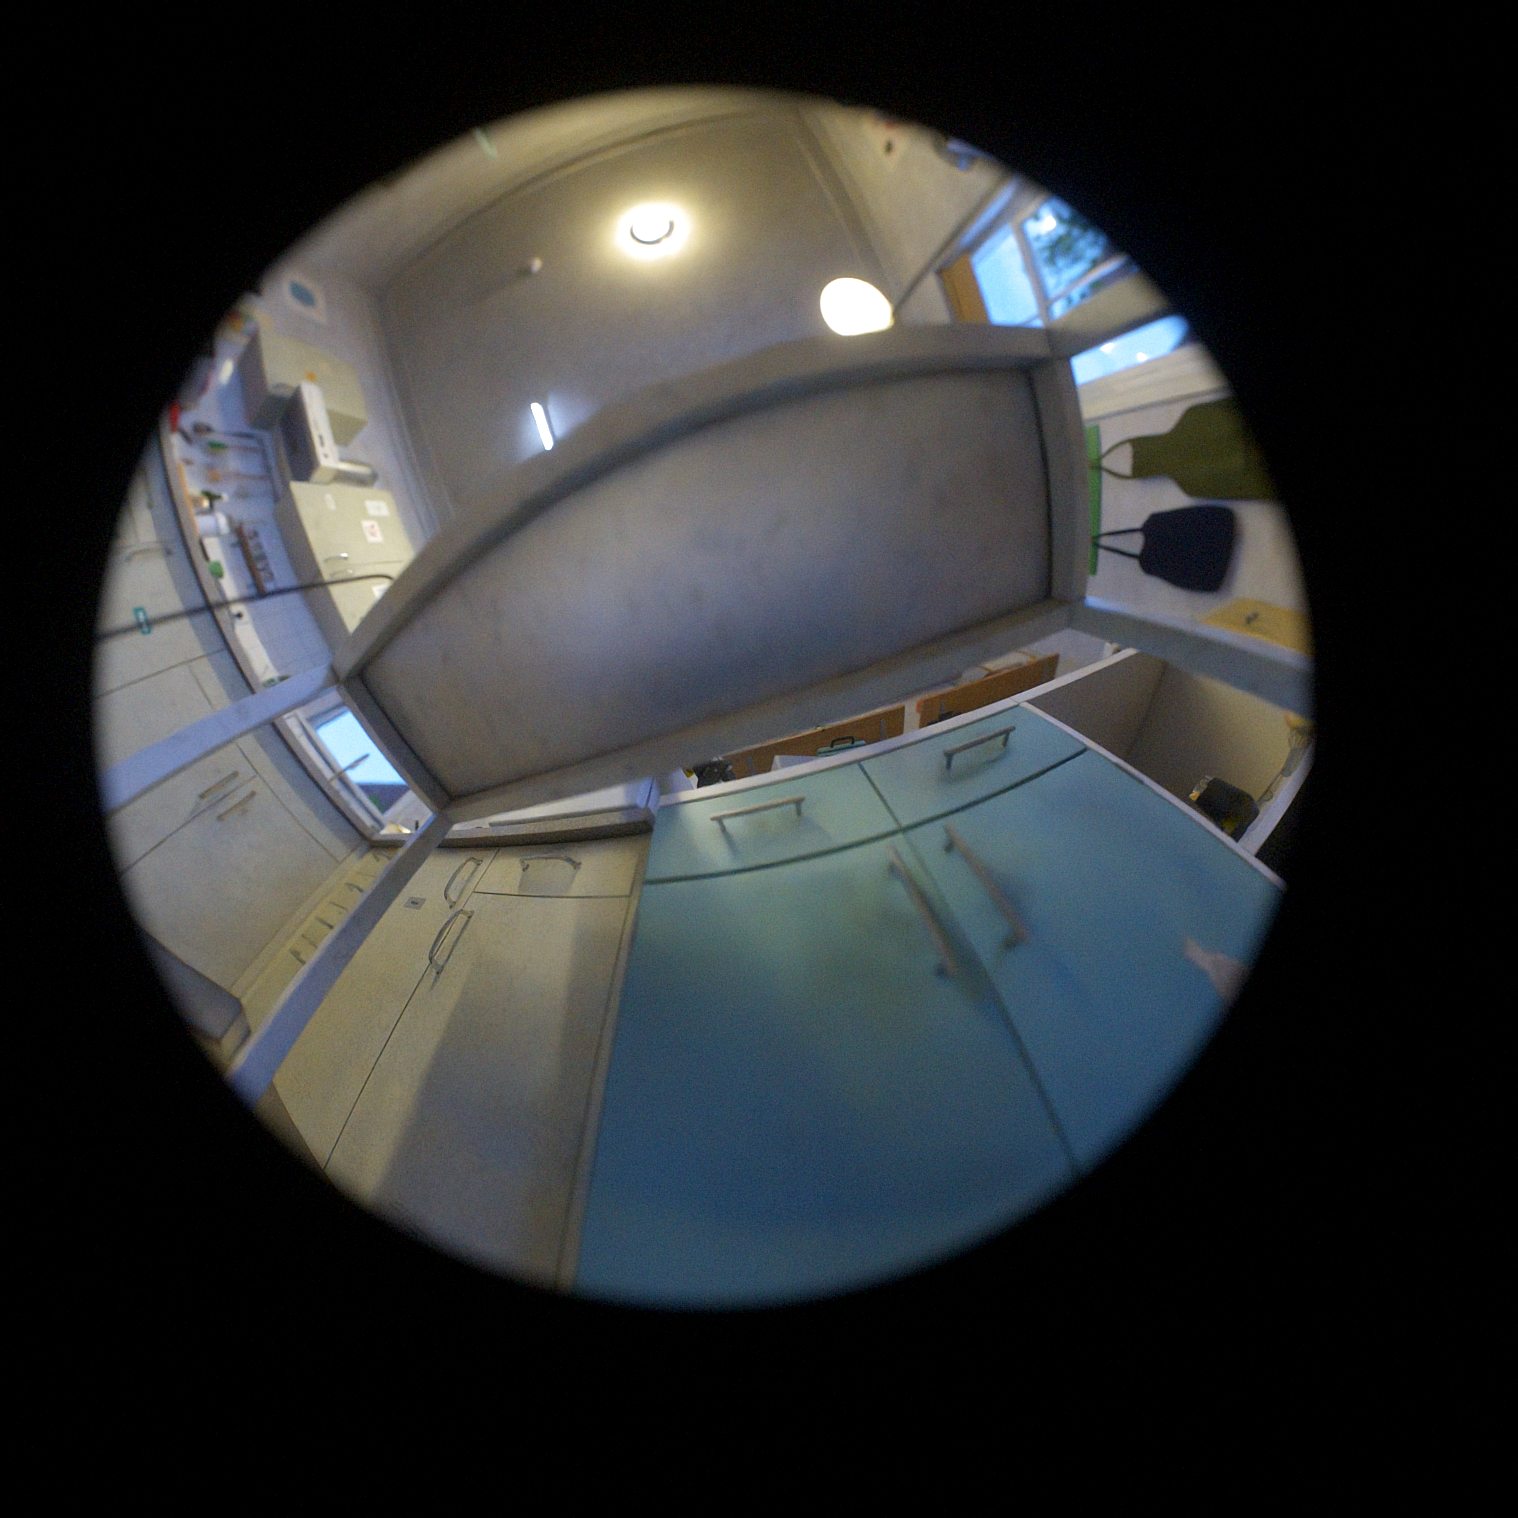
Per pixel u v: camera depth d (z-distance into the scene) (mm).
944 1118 77
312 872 520
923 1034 138
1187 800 281
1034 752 322
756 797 483
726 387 163
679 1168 92
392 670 317
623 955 340
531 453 1606
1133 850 143
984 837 266
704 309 1143
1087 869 166
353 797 977
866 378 167
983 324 105
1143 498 462
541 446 1588
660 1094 149
